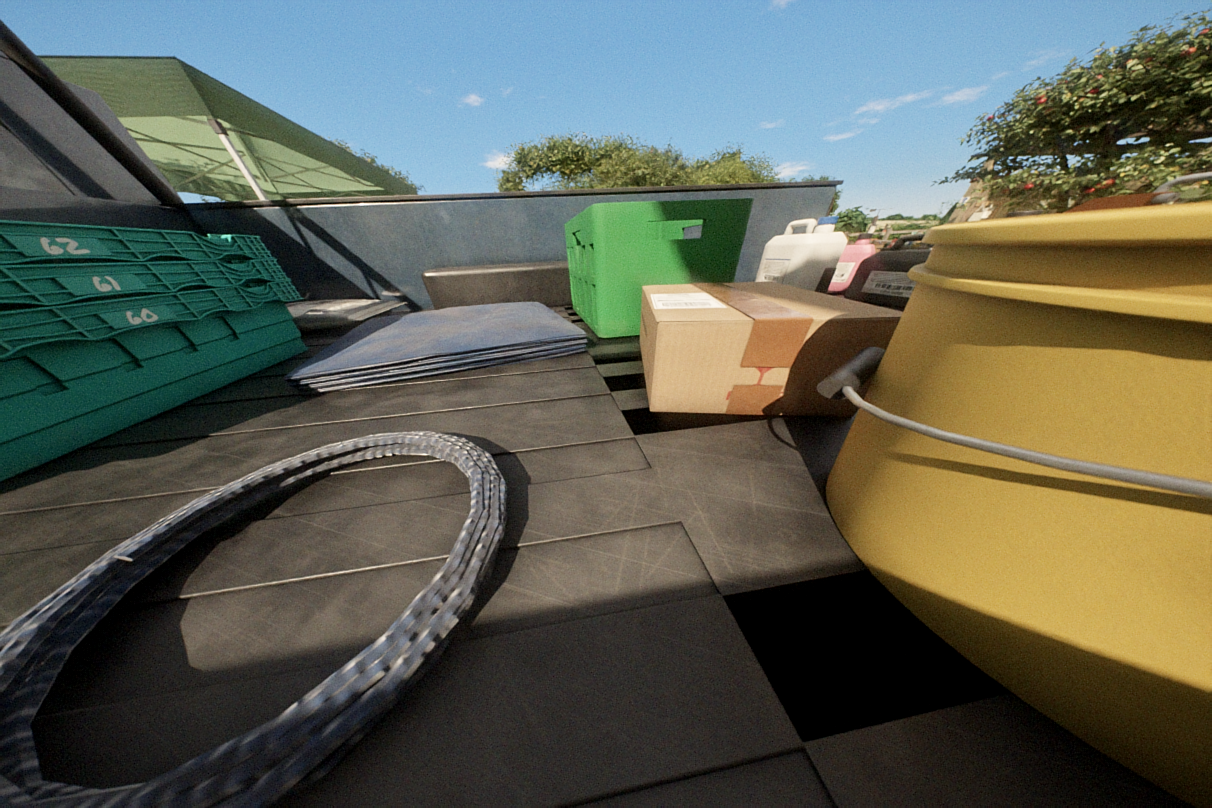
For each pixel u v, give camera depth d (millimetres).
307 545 204
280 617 166
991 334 99
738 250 554
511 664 139
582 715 123
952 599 128
